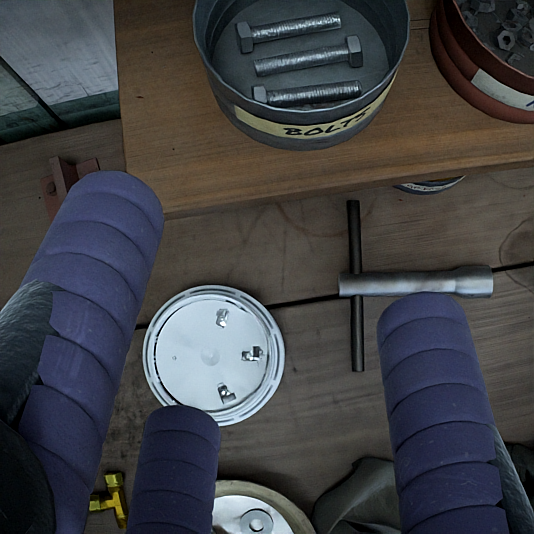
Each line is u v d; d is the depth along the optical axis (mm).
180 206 335
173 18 349
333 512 518
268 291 574
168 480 98
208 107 341
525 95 294
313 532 512
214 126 340
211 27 322
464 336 85
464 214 577
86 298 62
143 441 107
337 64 339
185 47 346
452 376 78
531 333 561
